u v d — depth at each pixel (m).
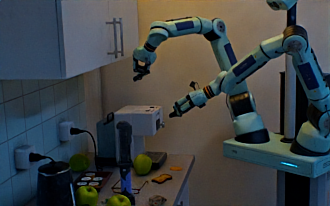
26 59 1.578
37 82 2.063
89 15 1.775
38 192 1.718
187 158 2.511
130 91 2.891
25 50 1.572
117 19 2.130
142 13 2.787
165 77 2.833
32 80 2.017
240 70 1.983
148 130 2.304
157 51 2.813
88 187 1.878
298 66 1.904
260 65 1.955
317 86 1.942
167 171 2.313
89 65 1.776
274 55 1.901
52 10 1.528
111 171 2.341
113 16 2.071
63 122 2.324
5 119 1.801
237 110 2.354
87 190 1.873
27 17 1.549
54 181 1.688
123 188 1.897
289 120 2.287
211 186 2.907
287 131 2.301
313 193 2.369
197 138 2.866
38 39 1.556
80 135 2.567
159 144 2.920
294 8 2.198
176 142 2.896
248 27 2.686
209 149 2.865
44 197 1.698
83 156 2.331
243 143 2.313
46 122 2.152
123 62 2.865
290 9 2.195
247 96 2.338
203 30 2.291
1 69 1.602
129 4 2.330
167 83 2.838
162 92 2.854
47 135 2.163
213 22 2.320
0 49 1.589
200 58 2.771
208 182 2.905
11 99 1.845
